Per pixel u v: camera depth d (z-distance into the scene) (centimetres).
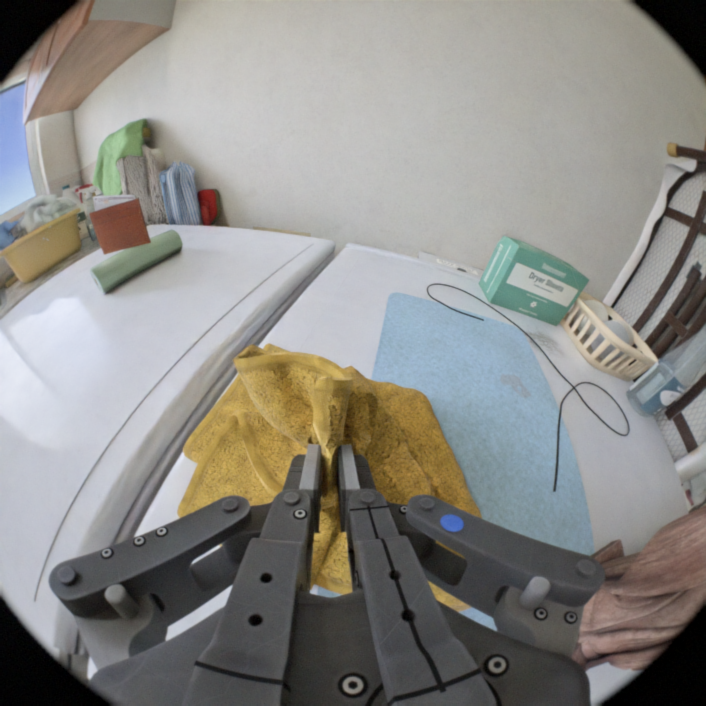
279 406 10.8
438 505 5.5
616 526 8.1
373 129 36.2
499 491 11.8
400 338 22.7
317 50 24.6
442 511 5.2
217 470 10.4
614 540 7.2
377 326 24.3
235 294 24.5
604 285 40.4
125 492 8.3
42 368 10.6
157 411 12.6
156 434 11.6
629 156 18.2
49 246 32.3
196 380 15.6
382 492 9.7
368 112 33.8
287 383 11.3
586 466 13.1
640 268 26.3
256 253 34.3
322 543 8.2
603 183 26.0
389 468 10.6
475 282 39.6
